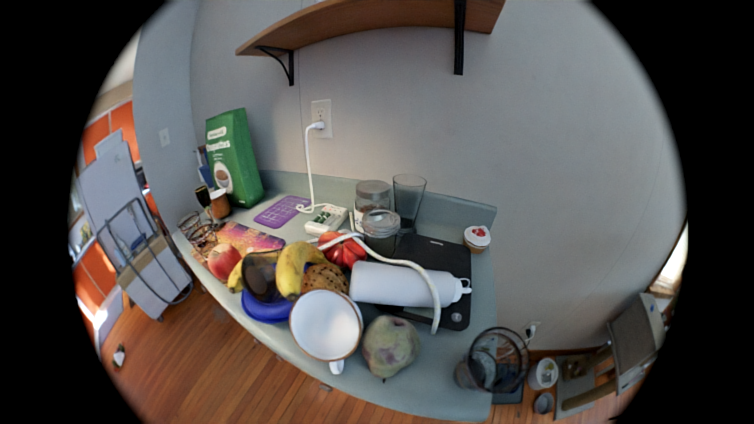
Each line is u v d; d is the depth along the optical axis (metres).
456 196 0.438
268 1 0.209
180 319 0.764
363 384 0.179
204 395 0.406
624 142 0.125
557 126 0.238
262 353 0.789
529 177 0.333
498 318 0.628
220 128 0.395
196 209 0.899
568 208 0.313
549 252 0.397
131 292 0.389
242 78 0.426
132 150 0.708
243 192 0.503
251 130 0.552
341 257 0.329
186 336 0.679
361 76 0.348
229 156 0.431
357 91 0.374
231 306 0.250
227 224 0.459
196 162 0.813
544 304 0.496
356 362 0.206
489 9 0.107
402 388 0.175
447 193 0.443
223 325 0.869
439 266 0.334
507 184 0.367
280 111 0.469
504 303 0.570
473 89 0.285
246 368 0.678
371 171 0.488
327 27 0.234
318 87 0.393
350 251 0.326
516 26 0.145
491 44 0.204
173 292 0.805
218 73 0.429
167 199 0.652
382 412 0.591
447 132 0.362
